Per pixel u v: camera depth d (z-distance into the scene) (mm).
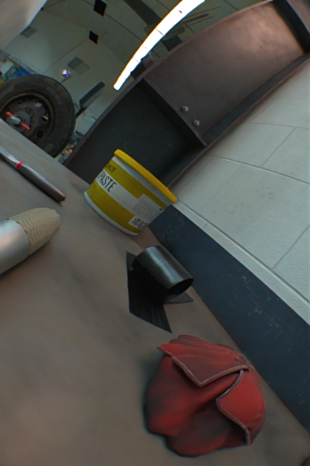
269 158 432
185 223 428
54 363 56
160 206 309
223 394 53
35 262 99
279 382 147
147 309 154
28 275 86
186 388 64
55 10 4387
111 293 138
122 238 273
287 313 197
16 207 123
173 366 78
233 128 627
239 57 516
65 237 153
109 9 4337
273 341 187
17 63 6359
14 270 80
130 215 290
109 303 125
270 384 152
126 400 60
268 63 559
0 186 122
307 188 318
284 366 157
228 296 269
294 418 97
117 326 109
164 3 3129
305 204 307
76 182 336
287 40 493
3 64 5930
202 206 504
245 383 59
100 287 133
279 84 541
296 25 407
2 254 60
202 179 572
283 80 535
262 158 449
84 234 188
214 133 606
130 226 302
